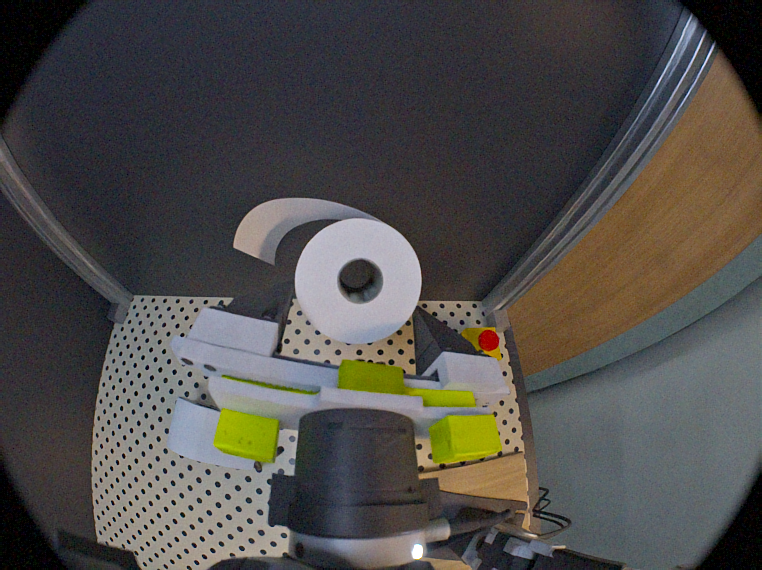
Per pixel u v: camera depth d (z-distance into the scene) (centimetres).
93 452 25.2
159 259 35.2
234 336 10.7
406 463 8.8
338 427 9.1
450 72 16.5
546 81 15.8
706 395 24.9
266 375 9.9
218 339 10.2
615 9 6.6
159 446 31.4
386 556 5.6
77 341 28.2
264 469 34.2
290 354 45.2
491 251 39.9
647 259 45.7
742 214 15.5
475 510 31.3
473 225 34.4
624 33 8.3
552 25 10.7
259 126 19.9
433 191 29.0
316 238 16.2
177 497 27.5
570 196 28.5
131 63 9.6
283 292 15.6
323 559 5.4
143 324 42.3
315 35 13.2
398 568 6.5
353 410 9.5
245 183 25.6
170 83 13.2
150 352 39.8
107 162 17.2
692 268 31.6
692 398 28.8
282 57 14.4
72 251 25.4
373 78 17.1
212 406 37.8
